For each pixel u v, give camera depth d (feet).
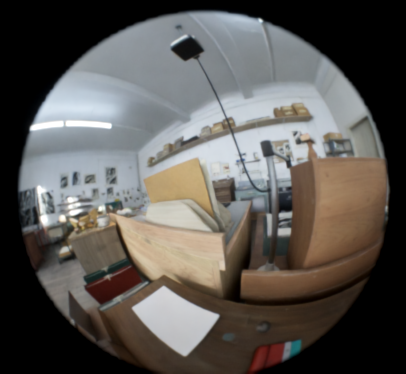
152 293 0.720
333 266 0.225
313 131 4.426
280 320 0.223
